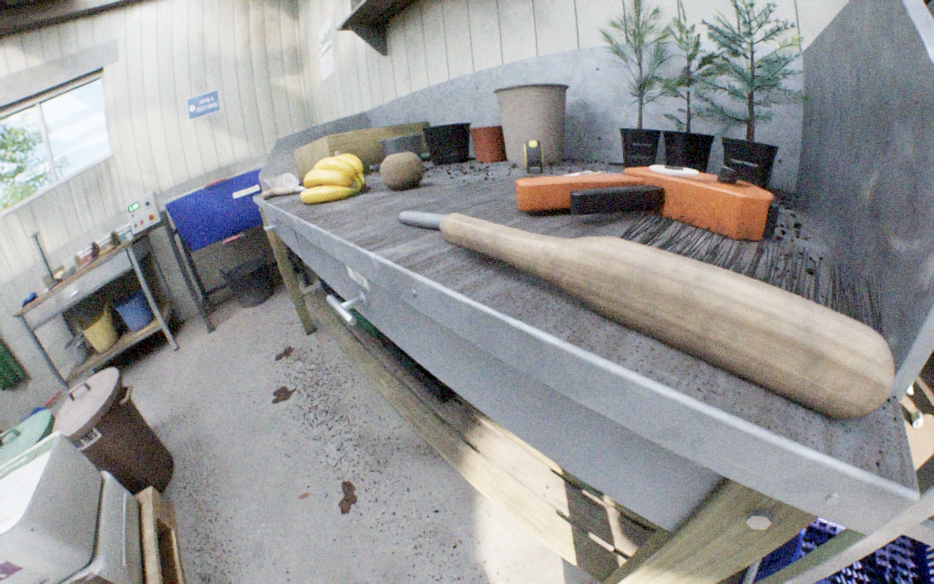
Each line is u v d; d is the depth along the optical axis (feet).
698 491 0.470
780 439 0.254
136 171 4.405
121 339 4.311
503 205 1.262
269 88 6.459
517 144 2.299
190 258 5.995
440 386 3.140
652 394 0.375
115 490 1.313
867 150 0.377
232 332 5.814
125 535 1.062
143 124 4.104
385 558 2.192
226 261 7.191
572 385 0.485
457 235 0.740
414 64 3.792
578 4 2.030
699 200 0.848
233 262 7.360
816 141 0.937
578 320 0.517
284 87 6.758
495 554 2.237
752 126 1.107
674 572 0.559
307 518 2.475
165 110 4.464
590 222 0.984
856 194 0.472
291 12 5.786
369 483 2.920
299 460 3.127
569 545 1.677
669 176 0.928
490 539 2.370
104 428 1.594
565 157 2.855
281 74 6.524
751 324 0.305
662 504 0.556
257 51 5.700
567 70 2.404
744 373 0.335
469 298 0.613
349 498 2.734
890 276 0.278
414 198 1.601
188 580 1.393
